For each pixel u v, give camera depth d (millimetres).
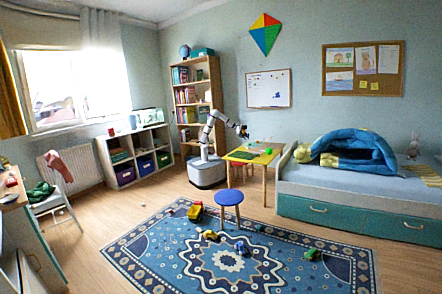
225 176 2509
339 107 1991
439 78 1352
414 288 811
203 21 2605
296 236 1419
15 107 1501
